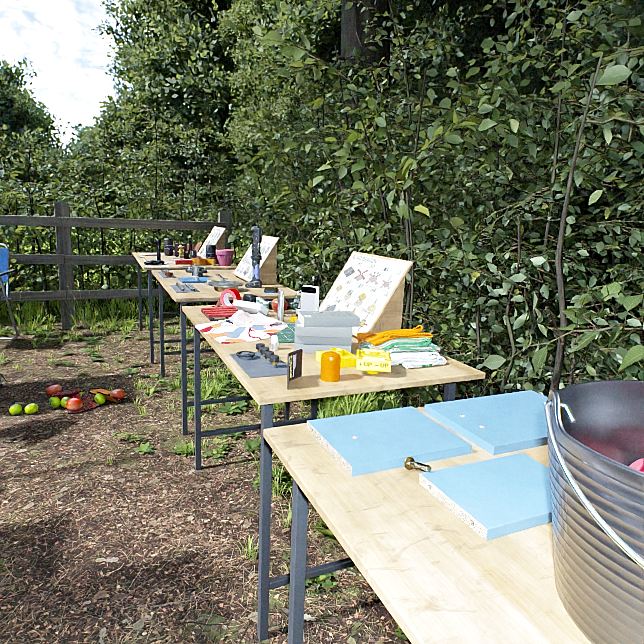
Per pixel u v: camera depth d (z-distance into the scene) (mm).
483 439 956
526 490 780
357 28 4800
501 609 561
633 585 449
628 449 663
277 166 4577
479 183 2453
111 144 18289
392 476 840
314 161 4715
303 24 9087
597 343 2532
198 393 2246
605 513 458
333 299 2025
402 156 2664
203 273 3426
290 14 9211
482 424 1027
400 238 3043
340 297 1986
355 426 991
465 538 684
